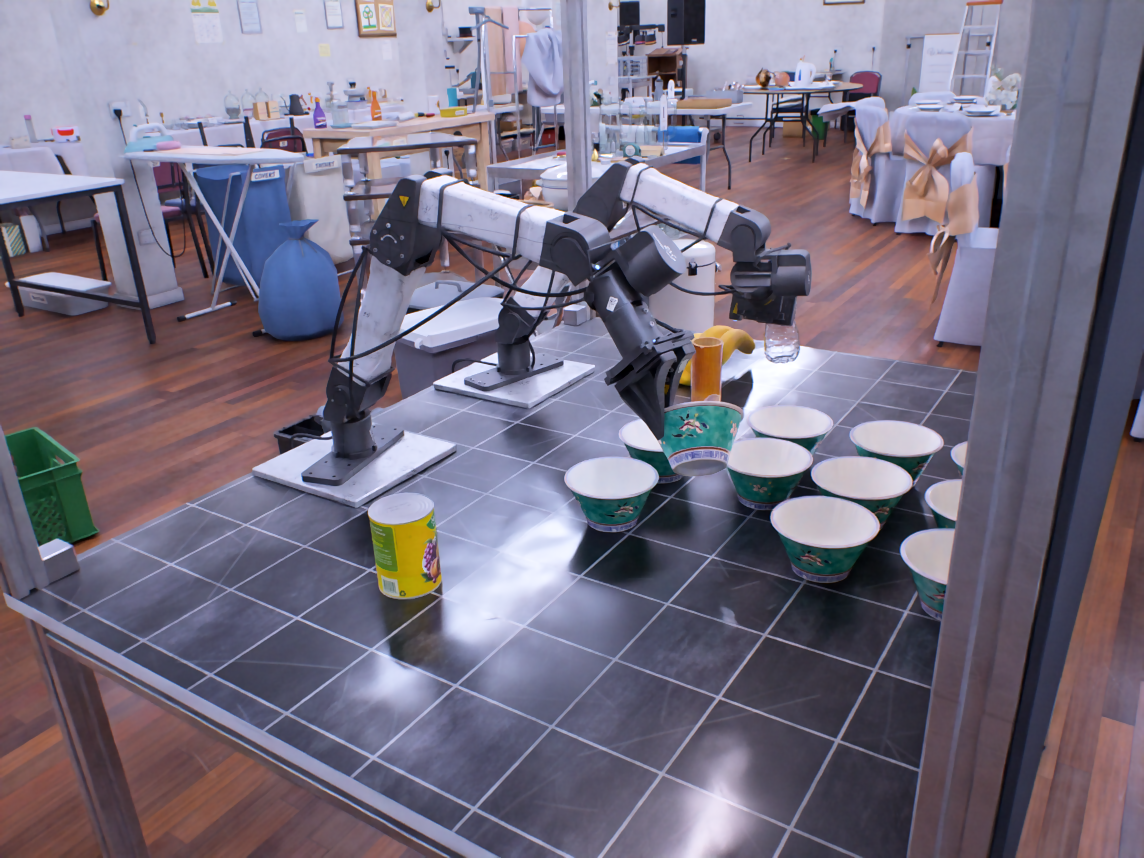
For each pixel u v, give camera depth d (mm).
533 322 1654
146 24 8004
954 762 484
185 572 1158
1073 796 1736
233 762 1909
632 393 1151
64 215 7722
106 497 3073
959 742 478
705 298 3586
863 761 816
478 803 789
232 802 1808
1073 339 373
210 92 8641
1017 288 377
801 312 4712
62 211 7702
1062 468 393
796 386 1665
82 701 1206
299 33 9353
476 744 855
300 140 7038
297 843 1709
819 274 5407
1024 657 432
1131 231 360
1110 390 512
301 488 1352
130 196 5077
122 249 5181
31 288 5086
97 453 3415
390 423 1582
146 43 8036
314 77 9612
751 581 1087
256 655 994
